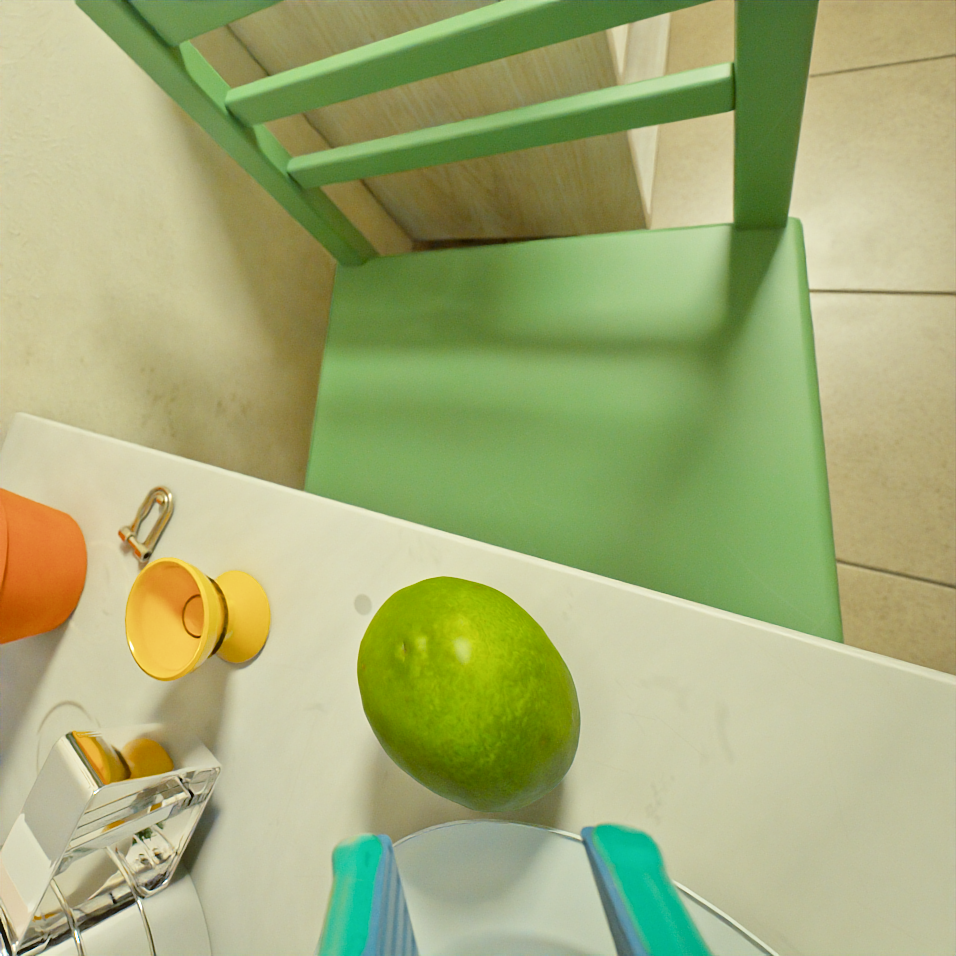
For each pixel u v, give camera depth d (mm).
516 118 448
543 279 574
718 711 207
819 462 422
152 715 335
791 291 462
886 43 849
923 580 666
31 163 522
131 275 612
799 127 387
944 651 641
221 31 698
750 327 469
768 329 462
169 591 306
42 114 528
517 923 208
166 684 337
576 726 198
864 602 685
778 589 412
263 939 265
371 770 263
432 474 573
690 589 438
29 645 408
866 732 187
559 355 543
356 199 954
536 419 536
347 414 646
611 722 222
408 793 252
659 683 218
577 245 566
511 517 522
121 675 356
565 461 512
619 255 542
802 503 419
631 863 114
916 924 170
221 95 499
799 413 436
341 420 648
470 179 869
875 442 723
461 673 194
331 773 272
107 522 405
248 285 757
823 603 398
